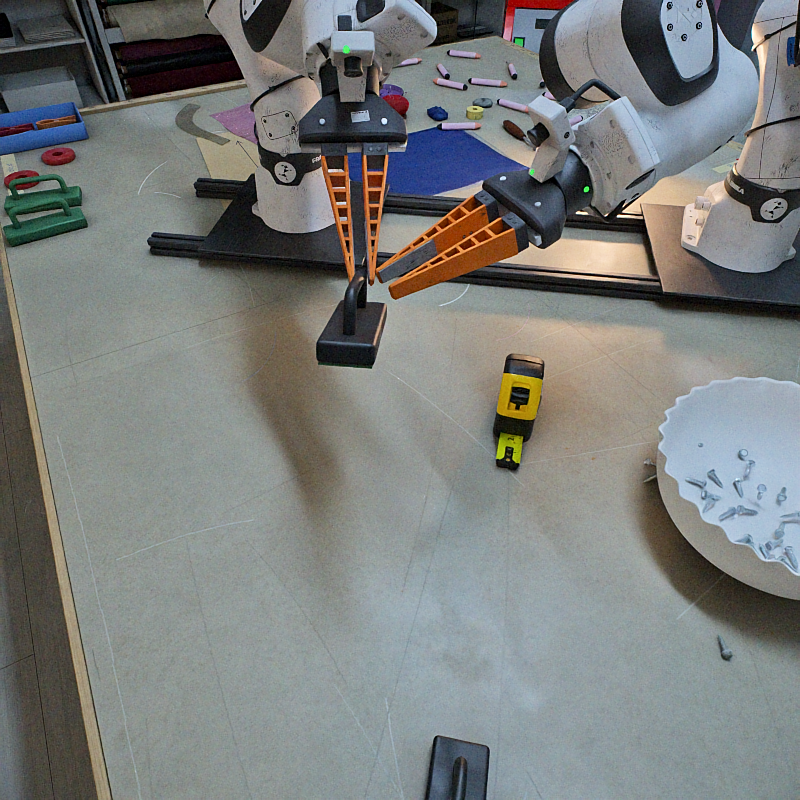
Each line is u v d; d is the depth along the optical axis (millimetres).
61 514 713
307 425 812
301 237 1075
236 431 804
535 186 548
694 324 966
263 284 1037
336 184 582
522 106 1564
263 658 597
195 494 733
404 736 549
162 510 717
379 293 1020
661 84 514
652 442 794
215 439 794
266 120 963
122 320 967
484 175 1324
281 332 948
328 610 632
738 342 935
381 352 916
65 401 841
